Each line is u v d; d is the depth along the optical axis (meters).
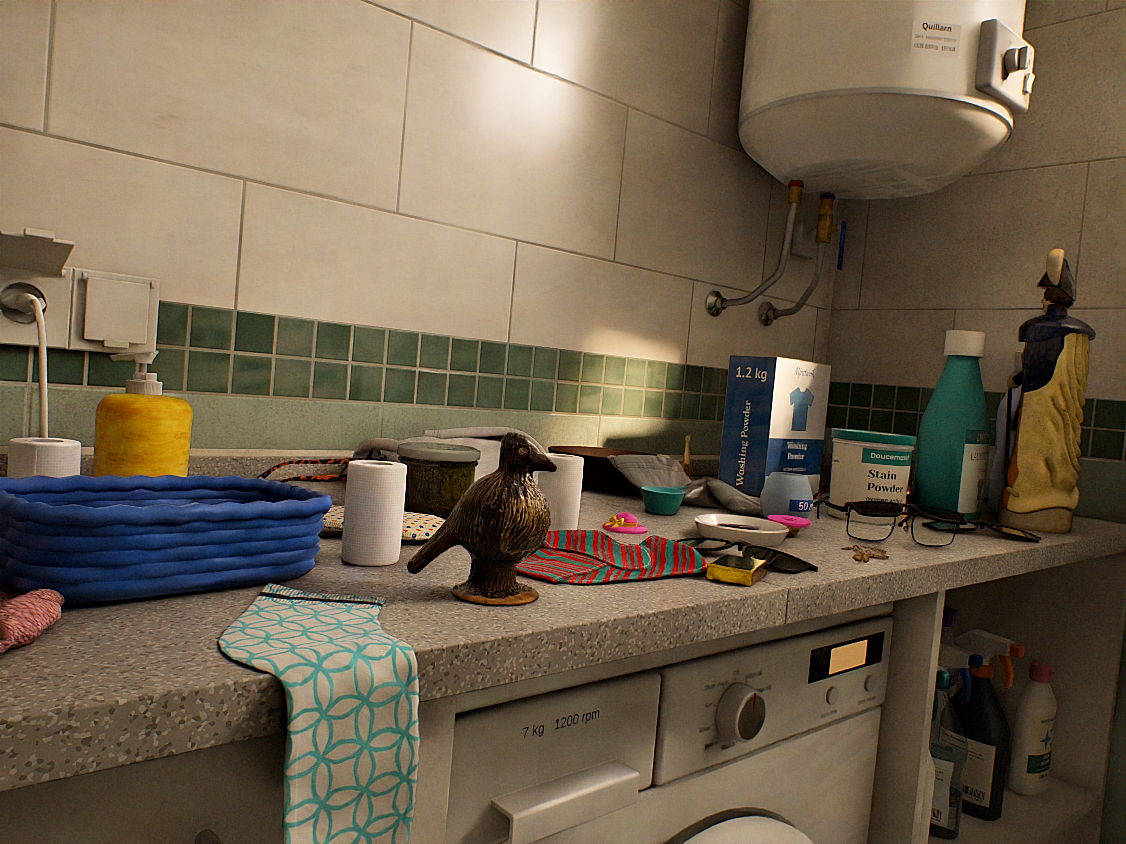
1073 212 1.461
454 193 1.172
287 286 1.029
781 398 1.301
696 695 0.719
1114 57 1.423
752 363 1.311
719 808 0.762
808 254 1.700
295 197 1.025
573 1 1.279
